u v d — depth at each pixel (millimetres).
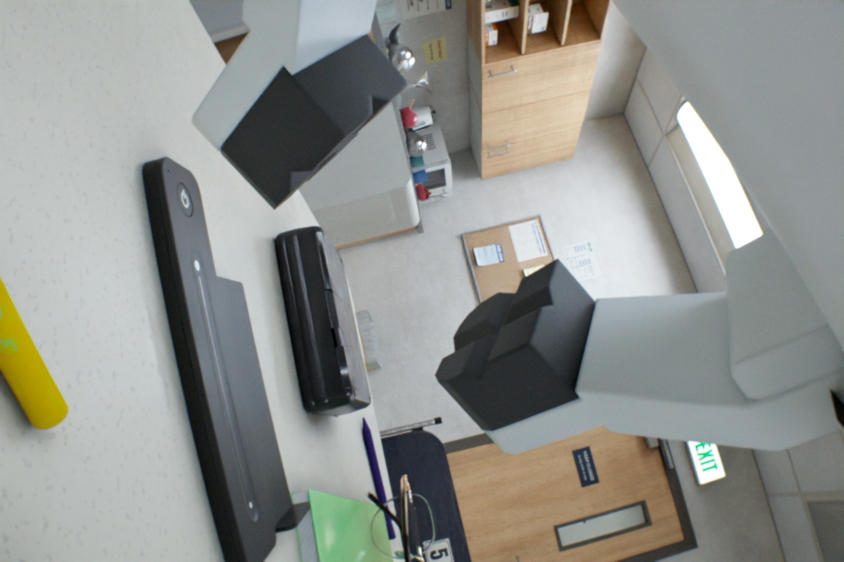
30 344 110
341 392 350
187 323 196
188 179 226
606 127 4499
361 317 3873
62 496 119
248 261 314
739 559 3330
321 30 59
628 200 4266
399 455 1125
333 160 2540
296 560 264
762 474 3453
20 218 128
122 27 209
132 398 161
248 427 227
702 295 74
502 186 4420
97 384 145
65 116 157
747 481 3491
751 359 54
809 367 51
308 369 355
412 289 4219
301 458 320
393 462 1122
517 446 76
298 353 358
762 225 2951
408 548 381
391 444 1125
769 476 3363
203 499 188
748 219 3185
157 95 233
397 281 4252
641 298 77
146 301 185
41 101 146
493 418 74
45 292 132
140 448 158
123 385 158
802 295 54
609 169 4370
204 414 193
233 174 323
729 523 3417
